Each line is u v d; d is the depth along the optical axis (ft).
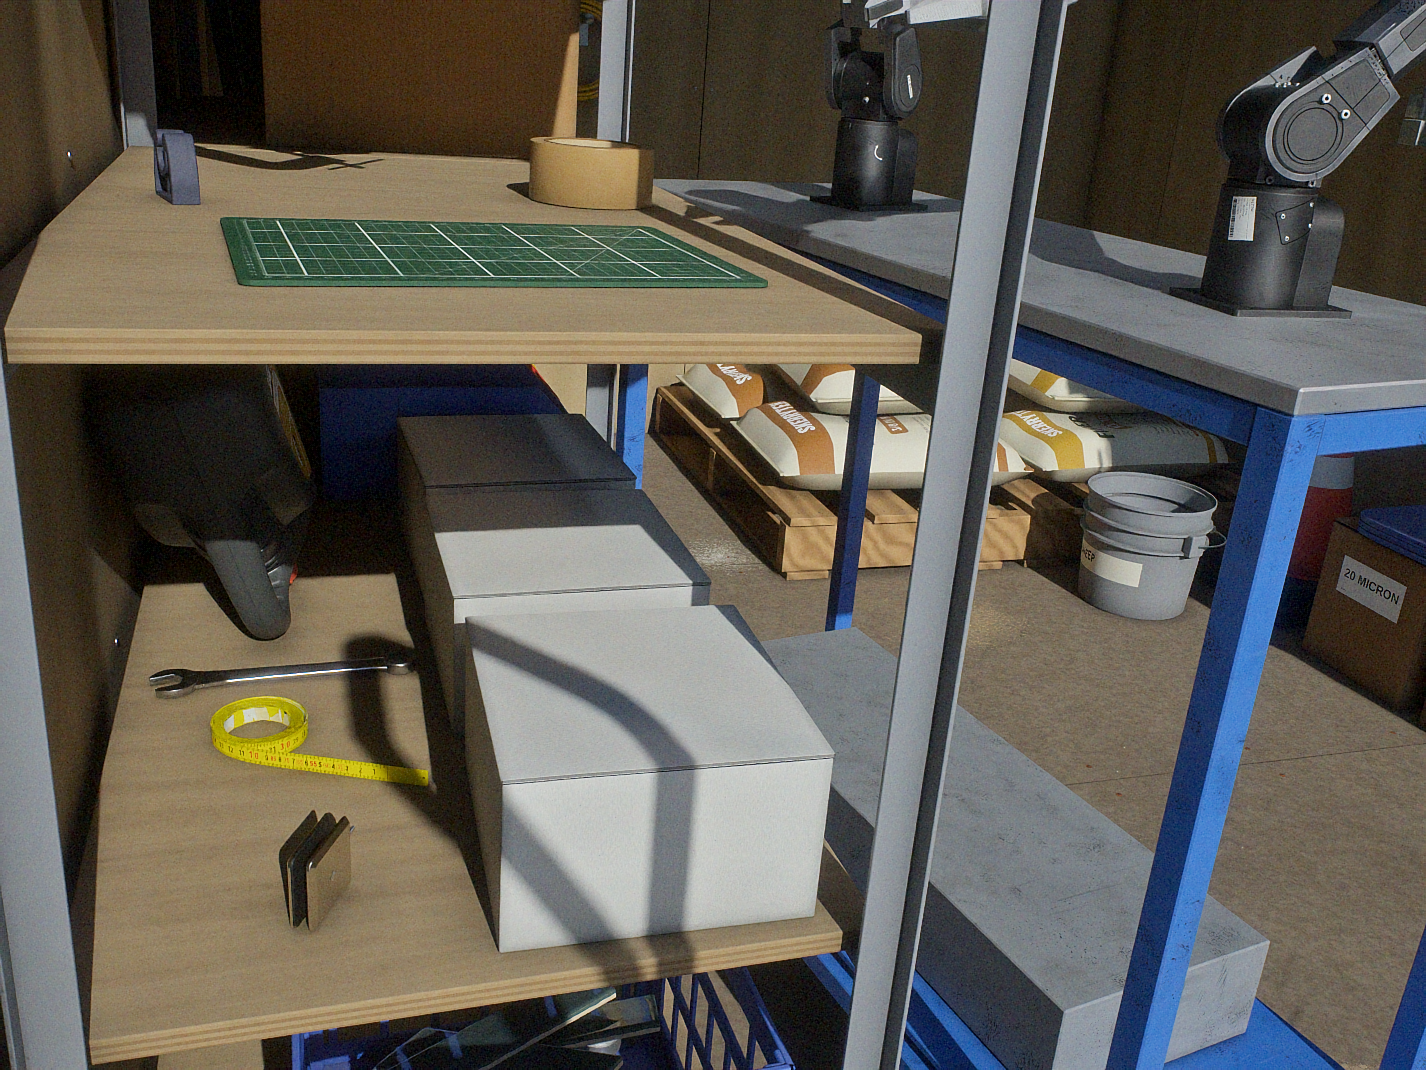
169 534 3.438
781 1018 4.734
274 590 3.772
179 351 1.873
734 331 2.139
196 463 3.203
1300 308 3.016
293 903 2.514
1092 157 11.915
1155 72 11.044
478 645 2.889
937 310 3.201
